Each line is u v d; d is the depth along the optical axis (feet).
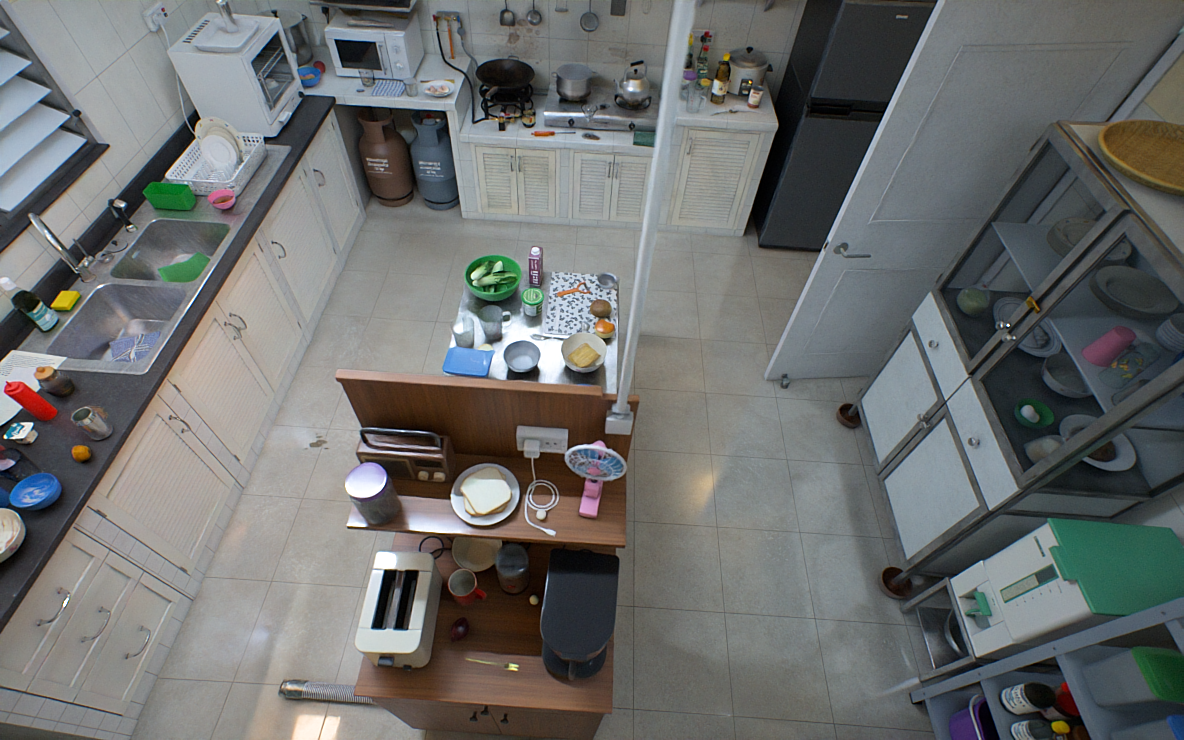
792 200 12.192
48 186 7.935
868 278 9.045
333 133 11.594
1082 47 6.441
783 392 10.876
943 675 8.021
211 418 8.377
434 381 4.311
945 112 6.925
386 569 5.246
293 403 10.370
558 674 5.230
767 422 10.457
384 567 5.259
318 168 11.125
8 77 7.333
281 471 9.558
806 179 11.785
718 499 9.512
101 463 6.428
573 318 8.223
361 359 11.018
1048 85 6.764
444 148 12.696
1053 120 7.122
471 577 5.683
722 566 8.840
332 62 12.214
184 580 8.049
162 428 7.461
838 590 8.674
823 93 10.415
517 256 12.905
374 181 13.224
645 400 10.661
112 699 6.971
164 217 8.954
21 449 6.505
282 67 10.797
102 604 6.733
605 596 4.750
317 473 9.558
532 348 7.724
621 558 8.867
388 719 7.491
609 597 4.746
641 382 10.907
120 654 7.062
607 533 4.710
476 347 7.857
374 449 4.617
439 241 13.125
